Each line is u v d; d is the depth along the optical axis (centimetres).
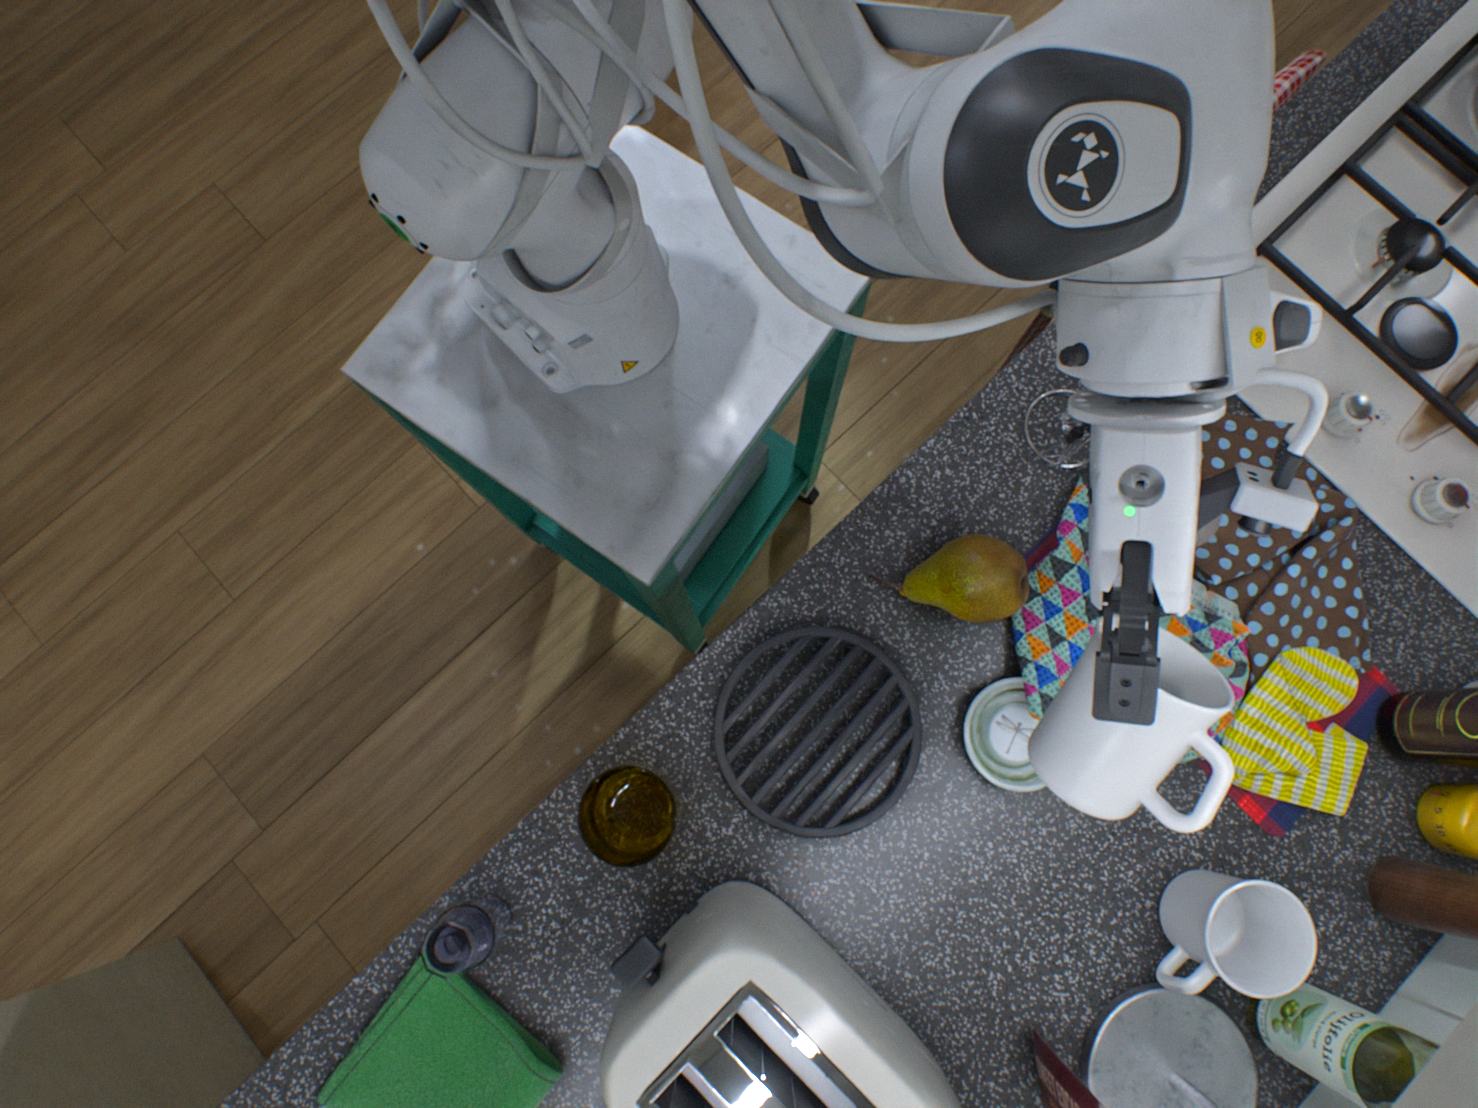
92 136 191.4
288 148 190.9
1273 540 78.1
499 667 169.8
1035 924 75.4
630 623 171.5
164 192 188.8
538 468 87.2
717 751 76.3
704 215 92.5
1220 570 77.7
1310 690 78.2
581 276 70.7
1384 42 92.2
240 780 165.5
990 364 181.9
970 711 76.5
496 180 53.2
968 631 80.1
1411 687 79.3
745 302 90.7
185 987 152.0
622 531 86.1
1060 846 76.6
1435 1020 69.2
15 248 186.3
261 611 171.6
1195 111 36.0
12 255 186.0
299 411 179.4
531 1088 70.4
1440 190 88.2
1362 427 83.4
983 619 75.4
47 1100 115.9
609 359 85.1
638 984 63.5
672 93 46.9
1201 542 80.1
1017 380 84.7
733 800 77.2
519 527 152.8
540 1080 70.5
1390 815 77.2
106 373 180.9
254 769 165.9
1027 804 77.3
